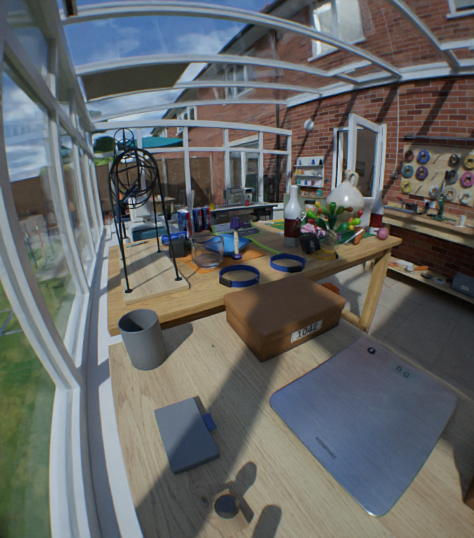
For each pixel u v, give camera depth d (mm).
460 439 200
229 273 777
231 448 266
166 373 401
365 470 196
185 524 166
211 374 401
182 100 8011
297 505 184
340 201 1200
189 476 226
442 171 1918
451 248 2046
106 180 6003
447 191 1919
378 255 1179
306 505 183
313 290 531
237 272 783
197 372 405
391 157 2466
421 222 1979
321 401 309
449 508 122
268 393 356
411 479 167
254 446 268
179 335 509
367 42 2036
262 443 271
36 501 522
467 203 1751
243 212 3434
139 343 377
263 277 740
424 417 242
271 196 5037
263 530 160
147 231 1505
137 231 1520
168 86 2004
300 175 3974
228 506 154
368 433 244
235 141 5776
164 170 6731
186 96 7583
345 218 1241
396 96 2080
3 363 1287
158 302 609
